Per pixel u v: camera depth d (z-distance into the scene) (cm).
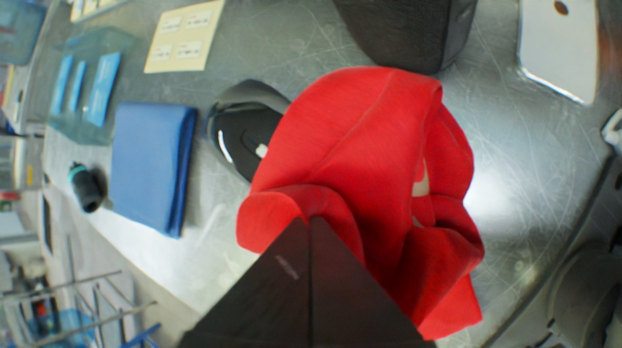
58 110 39.4
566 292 10.7
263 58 22.0
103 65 31.6
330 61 19.9
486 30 15.4
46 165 43.8
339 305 6.5
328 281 7.5
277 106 17.0
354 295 6.9
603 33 10.9
